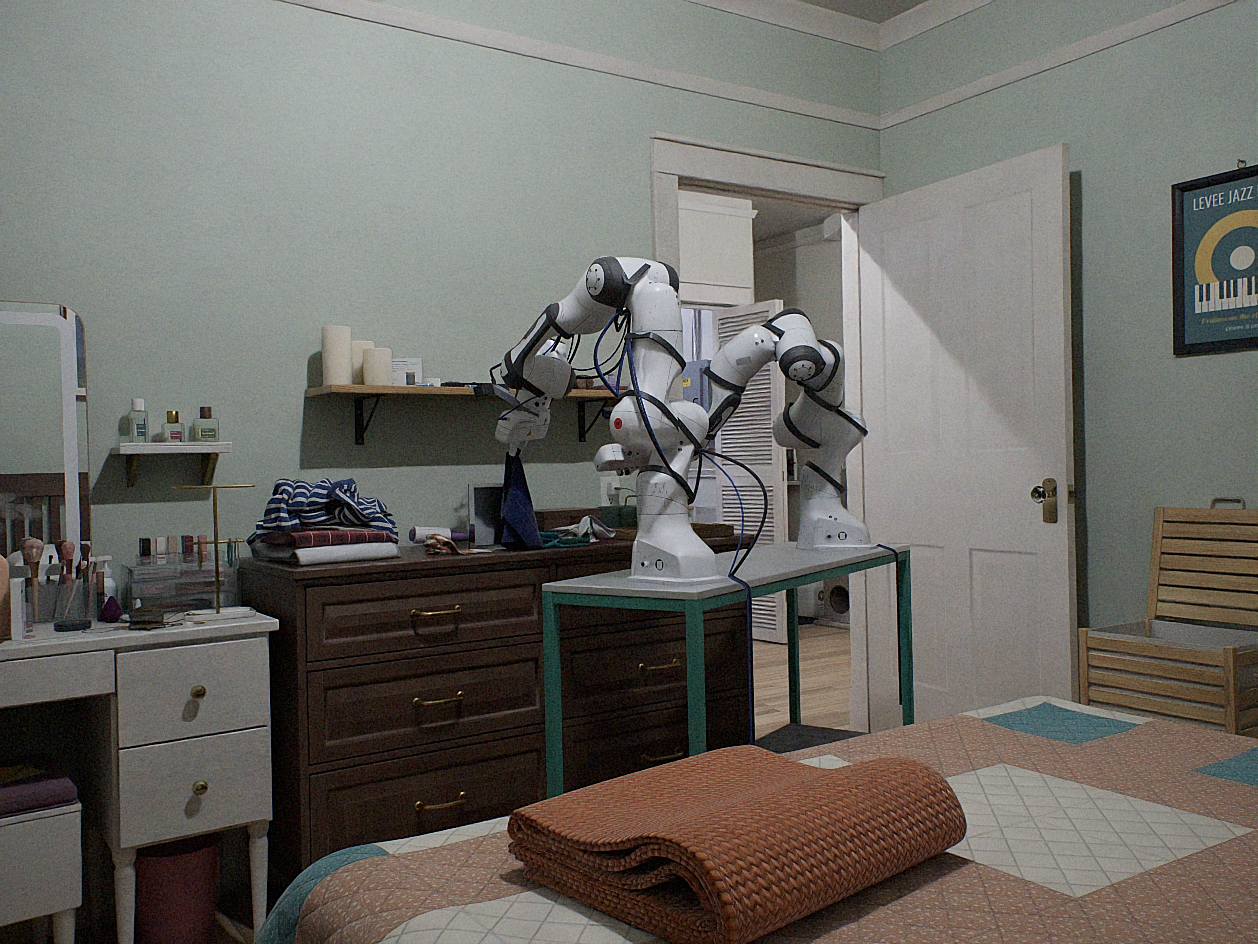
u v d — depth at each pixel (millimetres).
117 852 2293
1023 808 1529
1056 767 1724
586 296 2484
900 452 4006
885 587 4086
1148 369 3361
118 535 2717
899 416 4002
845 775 1317
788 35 3962
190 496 2810
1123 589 3446
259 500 2906
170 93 2791
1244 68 3118
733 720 3190
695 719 2106
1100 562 3507
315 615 2495
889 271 4029
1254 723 2850
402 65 3137
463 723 2700
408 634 2621
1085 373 3532
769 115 3911
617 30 3549
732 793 1369
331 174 3019
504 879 1308
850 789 1276
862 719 4253
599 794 1362
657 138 3612
